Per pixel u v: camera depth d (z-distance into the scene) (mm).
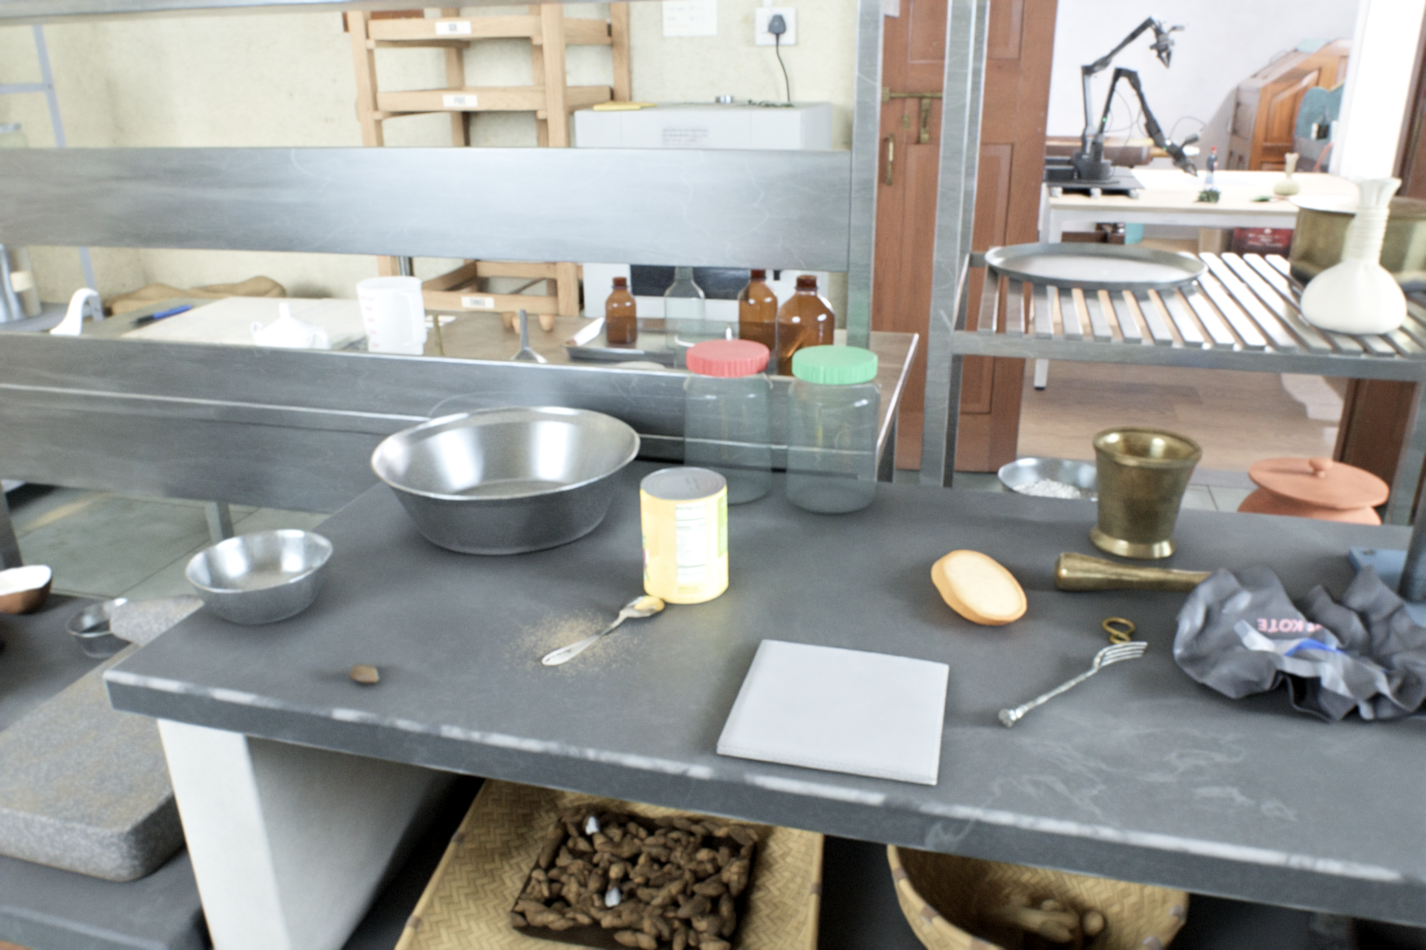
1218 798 701
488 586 998
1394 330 1127
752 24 3216
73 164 1398
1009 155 3110
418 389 1358
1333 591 965
